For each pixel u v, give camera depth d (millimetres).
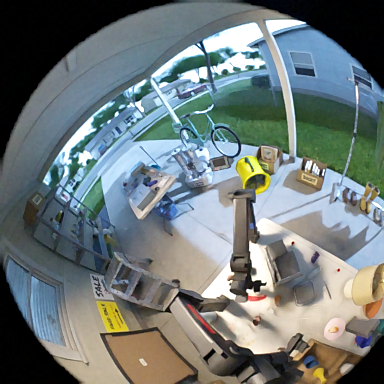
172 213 2268
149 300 1273
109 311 1053
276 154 1880
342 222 1107
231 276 688
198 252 1719
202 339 196
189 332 225
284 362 127
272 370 98
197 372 787
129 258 1372
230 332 540
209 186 2269
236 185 2058
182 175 2755
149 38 417
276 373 86
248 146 2475
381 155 387
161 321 1342
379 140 365
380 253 587
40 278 447
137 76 1660
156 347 956
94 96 1093
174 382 516
